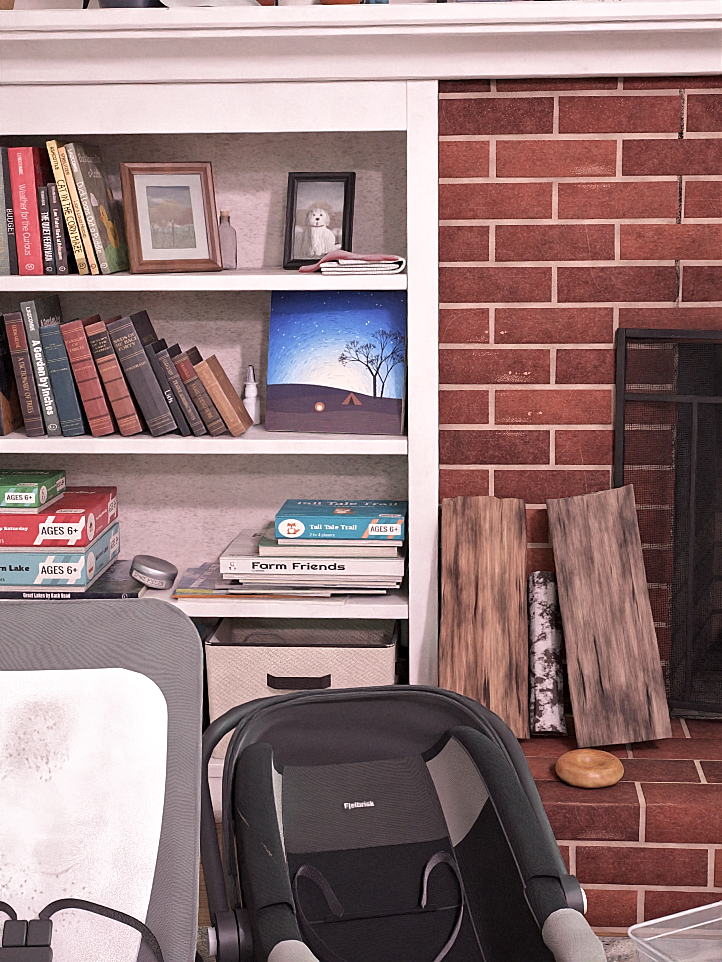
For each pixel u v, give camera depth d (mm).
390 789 2258
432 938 2115
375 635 3075
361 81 2629
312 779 2249
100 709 2022
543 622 2709
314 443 2746
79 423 2792
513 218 2672
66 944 1882
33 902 1905
